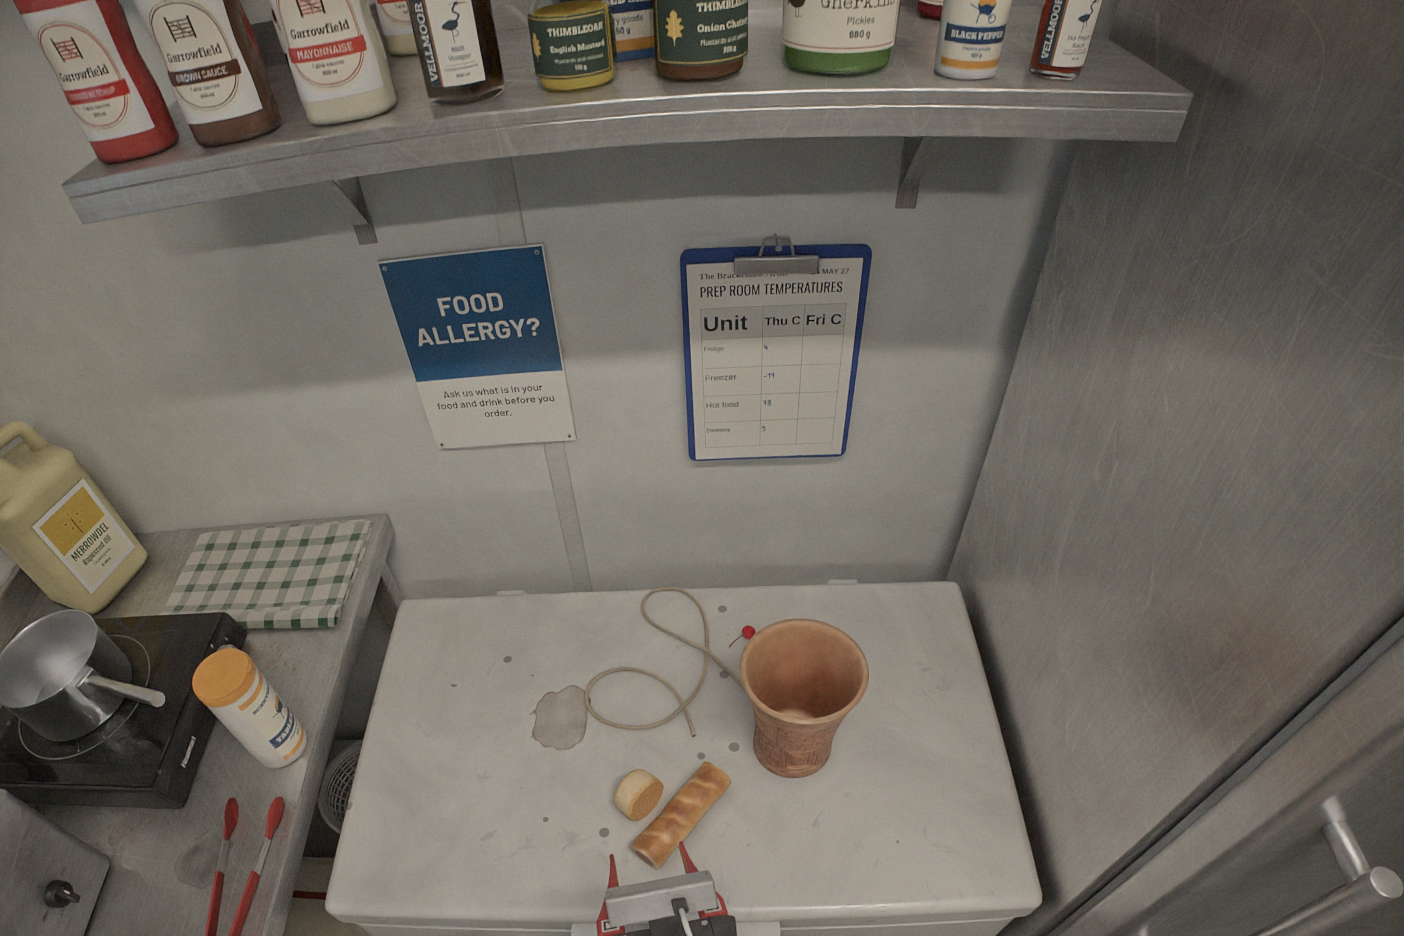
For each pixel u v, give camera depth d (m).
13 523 0.960
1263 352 0.470
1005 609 0.978
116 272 0.874
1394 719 0.380
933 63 0.524
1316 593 0.437
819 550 1.291
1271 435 0.470
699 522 1.244
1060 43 0.472
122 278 0.881
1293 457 0.451
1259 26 0.438
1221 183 0.492
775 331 0.942
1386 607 0.385
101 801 0.895
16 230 0.821
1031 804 0.903
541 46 0.490
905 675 1.027
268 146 0.515
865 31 0.475
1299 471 0.446
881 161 0.785
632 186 0.816
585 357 1.001
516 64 0.587
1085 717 0.763
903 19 0.619
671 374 1.021
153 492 1.184
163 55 0.477
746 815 0.923
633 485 1.183
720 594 1.134
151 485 1.171
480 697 1.052
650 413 1.074
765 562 1.318
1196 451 0.555
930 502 1.197
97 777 0.874
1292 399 0.447
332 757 1.769
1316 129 0.404
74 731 0.899
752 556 1.306
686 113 0.505
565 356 0.999
